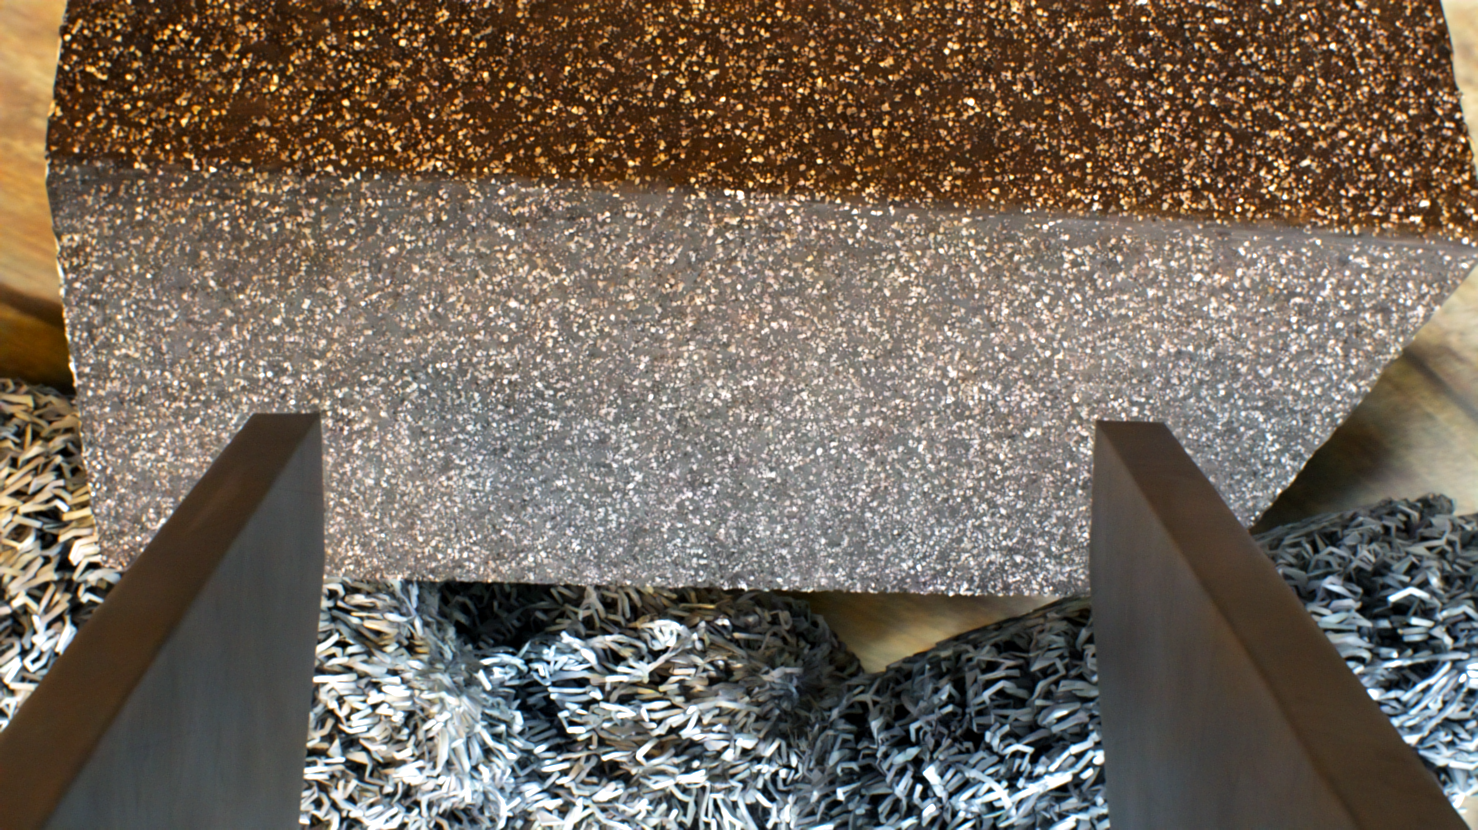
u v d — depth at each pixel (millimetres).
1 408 220
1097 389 190
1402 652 225
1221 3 177
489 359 181
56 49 188
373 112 160
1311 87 175
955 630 309
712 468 200
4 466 216
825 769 257
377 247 166
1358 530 243
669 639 271
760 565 218
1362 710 105
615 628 272
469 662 240
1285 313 180
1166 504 139
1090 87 171
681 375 185
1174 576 131
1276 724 107
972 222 166
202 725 121
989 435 196
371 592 228
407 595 234
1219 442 200
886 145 166
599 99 163
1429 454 268
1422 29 179
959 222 166
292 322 175
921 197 164
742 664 276
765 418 192
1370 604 228
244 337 176
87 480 218
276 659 142
